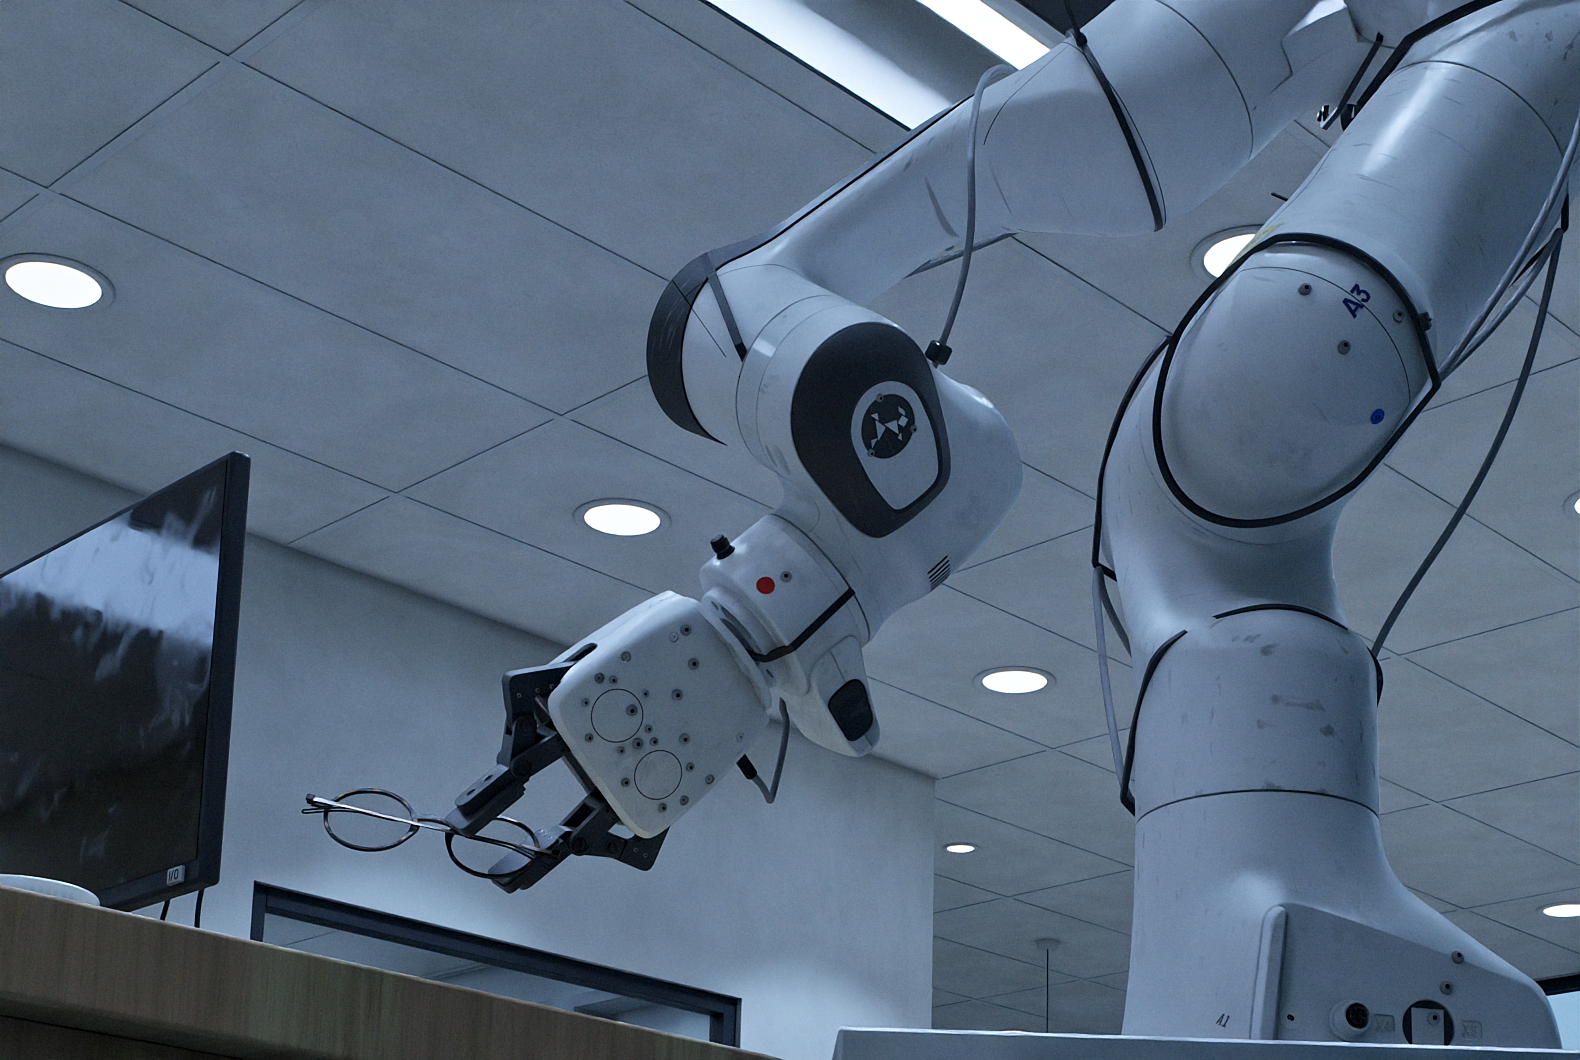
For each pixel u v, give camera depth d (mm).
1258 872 1056
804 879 7221
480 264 4690
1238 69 1274
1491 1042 1049
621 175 4378
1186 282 4704
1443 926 1065
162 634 1727
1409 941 1049
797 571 1293
